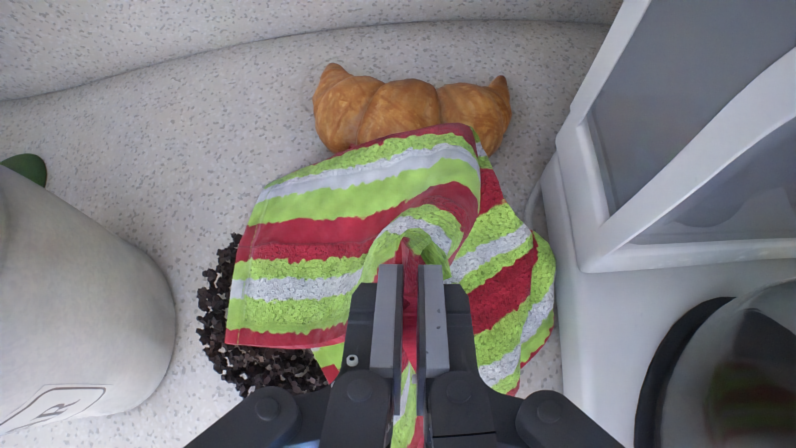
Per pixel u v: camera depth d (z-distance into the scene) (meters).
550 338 0.220
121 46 0.268
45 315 0.114
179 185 0.255
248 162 0.261
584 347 0.180
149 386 0.192
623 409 0.166
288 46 0.301
